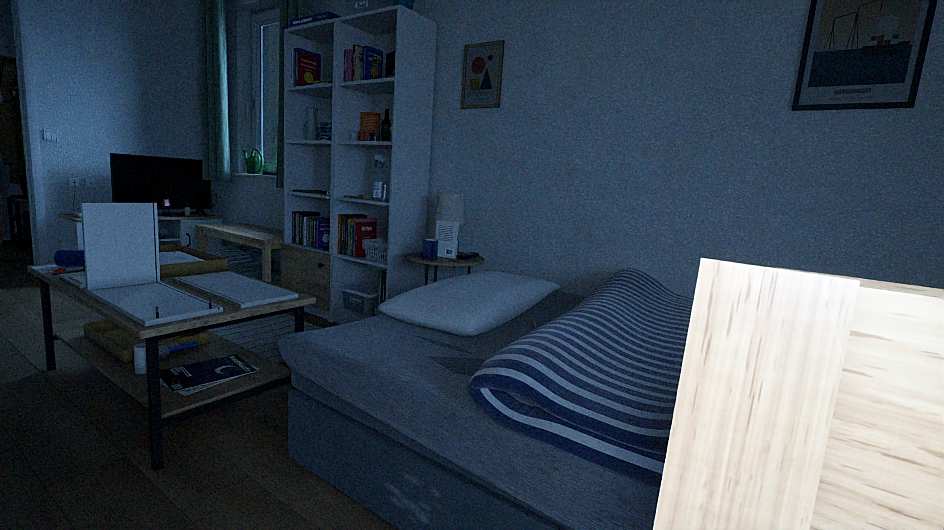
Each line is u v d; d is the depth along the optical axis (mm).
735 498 120
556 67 2223
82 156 3533
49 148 3372
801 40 1678
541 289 1839
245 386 1627
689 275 1970
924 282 1552
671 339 1288
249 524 1215
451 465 1025
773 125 1751
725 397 122
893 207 1579
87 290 1579
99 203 1564
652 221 2036
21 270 3607
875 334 109
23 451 1444
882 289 108
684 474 128
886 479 111
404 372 1155
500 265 2512
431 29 2544
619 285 1673
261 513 1257
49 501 1245
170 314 1389
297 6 3075
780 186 1756
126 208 1630
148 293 1590
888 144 1571
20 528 1150
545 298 2027
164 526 1189
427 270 2526
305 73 2921
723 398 123
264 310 1583
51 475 1346
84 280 1744
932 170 1515
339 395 1219
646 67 1990
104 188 3676
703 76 1869
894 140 1561
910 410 107
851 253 1654
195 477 1381
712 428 124
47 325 1962
